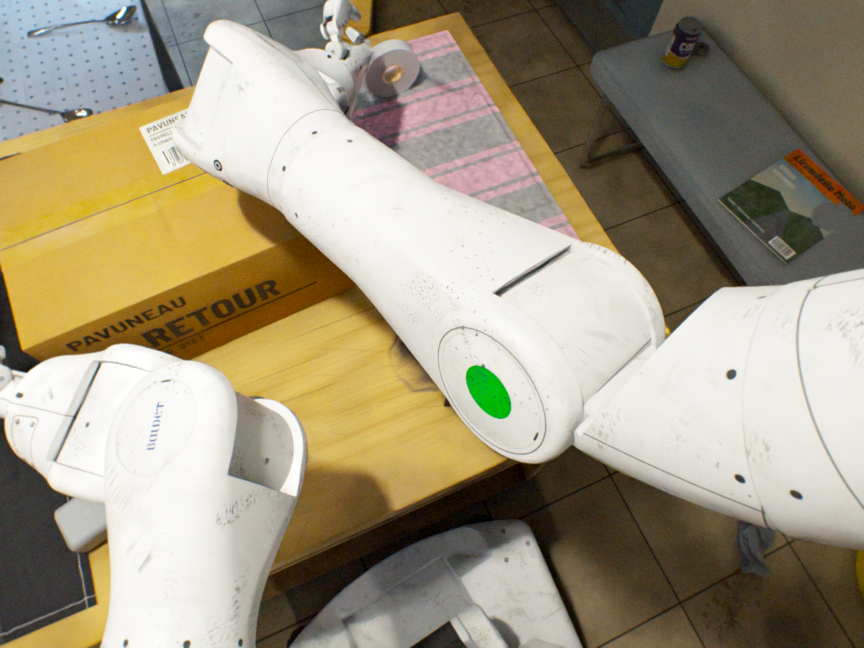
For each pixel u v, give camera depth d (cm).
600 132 200.0
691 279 176.3
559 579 139.9
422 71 82.8
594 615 136.8
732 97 149.7
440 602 110.1
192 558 29.2
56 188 56.2
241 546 31.3
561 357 25.1
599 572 140.8
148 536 29.4
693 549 143.6
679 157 141.4
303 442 37.9
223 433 30.9
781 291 20.2
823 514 17.5
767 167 141.4
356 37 67.8
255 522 32.5
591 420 25.7
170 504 29.5
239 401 34.2
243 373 63.4
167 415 31.8
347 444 60.5
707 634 135.6
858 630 136.7
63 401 37.4
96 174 57.0
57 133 76.8
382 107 79.7
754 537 140.1
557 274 28.6
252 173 38.7
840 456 16.3
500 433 29.0
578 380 25.7
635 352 28.3
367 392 62.9
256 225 55.0
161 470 30.3
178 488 29.6
